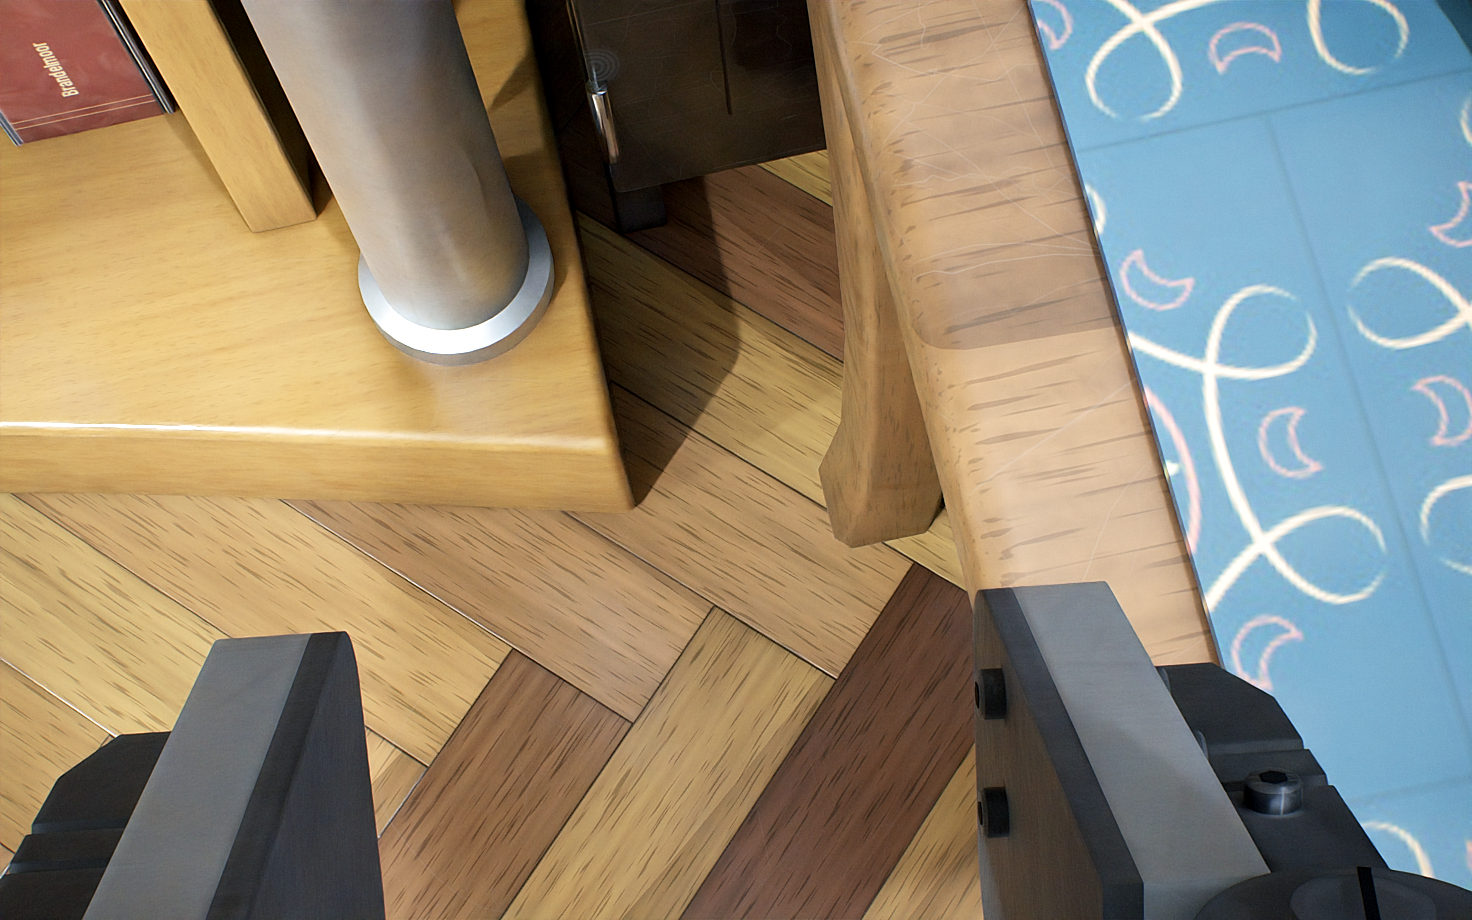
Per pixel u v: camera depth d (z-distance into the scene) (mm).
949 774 851
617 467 841
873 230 609
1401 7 314
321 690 114
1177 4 316
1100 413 300
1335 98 310
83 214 866
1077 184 311
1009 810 116
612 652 875
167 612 890
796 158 940
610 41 755
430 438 829
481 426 828
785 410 904
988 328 305
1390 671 283
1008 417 300
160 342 846
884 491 825
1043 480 297
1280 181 306
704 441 901
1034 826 108
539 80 876
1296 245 303
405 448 833
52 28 810
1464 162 306
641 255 930
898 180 314
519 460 837
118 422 837
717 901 841
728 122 821
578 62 961
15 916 101
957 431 302
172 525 902
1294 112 309
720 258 927
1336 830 102
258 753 107
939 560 879
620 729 864
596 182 942
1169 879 90
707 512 891
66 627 890
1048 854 104
